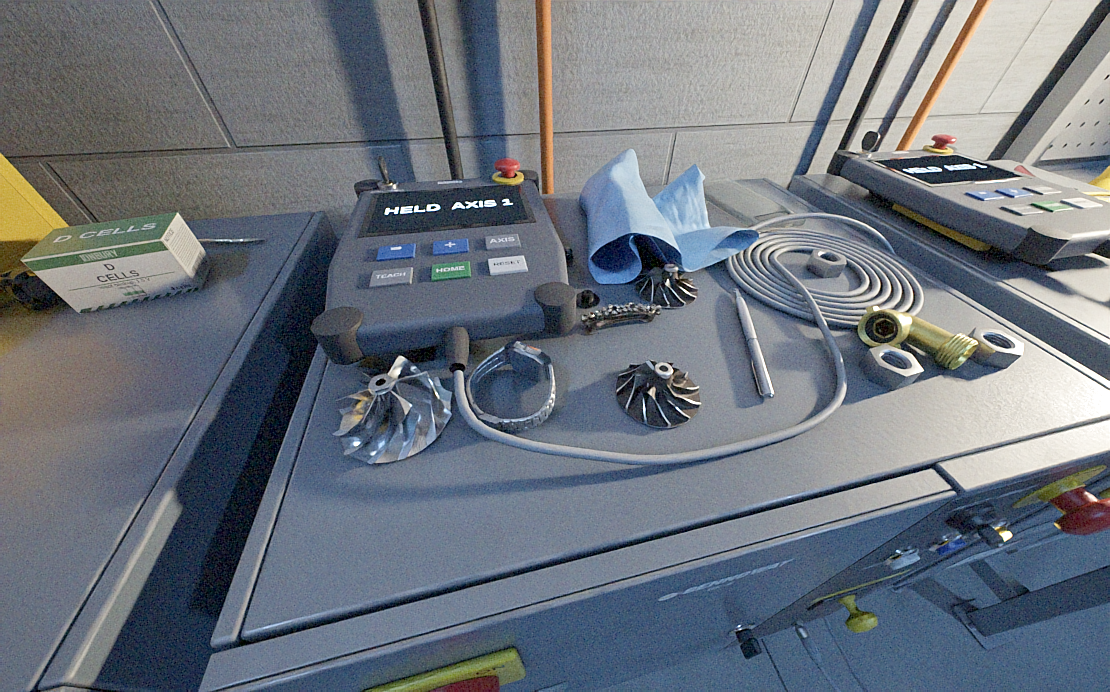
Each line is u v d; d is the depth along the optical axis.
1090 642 0.951
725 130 0.617
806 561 0.253
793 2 0.521
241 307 0.340
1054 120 0.695
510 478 0.226
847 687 0.880
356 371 0.286
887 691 0.876
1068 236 0.368
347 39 0.442
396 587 0.184
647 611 0.240
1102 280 0.400
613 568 0.193
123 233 0.326
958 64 0.635
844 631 0.958
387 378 0.235
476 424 0.223
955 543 0.322
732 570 0.218
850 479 0.230
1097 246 0.390
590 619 0.216
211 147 0.479
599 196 0.403
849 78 0.608
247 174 0.506
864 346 0.317
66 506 0.209
